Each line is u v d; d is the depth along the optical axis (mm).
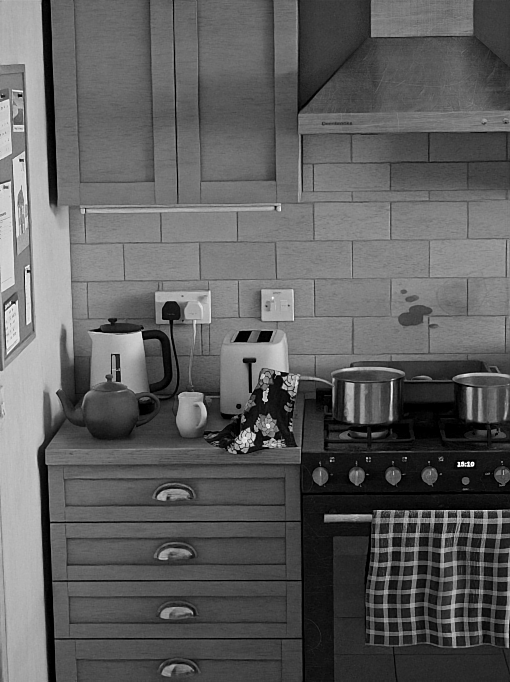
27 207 3788
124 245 4471
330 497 3931
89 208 4199
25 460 3805
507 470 3886
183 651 4039
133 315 4504
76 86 4096
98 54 4080
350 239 4443
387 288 4462
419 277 4454
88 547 4011
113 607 4035
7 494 3591
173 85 4078
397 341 4486
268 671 4047
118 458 3940
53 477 3975
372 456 3916
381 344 4490
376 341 4489
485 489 3919
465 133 4381
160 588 4013
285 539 3987
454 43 4089
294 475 3950
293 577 3995
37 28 4008
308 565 3963
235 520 3976
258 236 4452
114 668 4062
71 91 4091
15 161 3649
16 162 3660
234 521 3984
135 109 4100
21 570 3745
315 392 4525
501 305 4458
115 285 4491
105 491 3984
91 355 4528
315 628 3990
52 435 4174
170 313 4438
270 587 4002
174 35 4057
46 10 4138
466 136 4383
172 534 3988
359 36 4353
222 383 4208
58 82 4088
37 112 3999
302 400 4432
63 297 4363
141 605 4031
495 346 4478
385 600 3898
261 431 3959
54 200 4234
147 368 4528
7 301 3541
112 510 3984
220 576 4002
